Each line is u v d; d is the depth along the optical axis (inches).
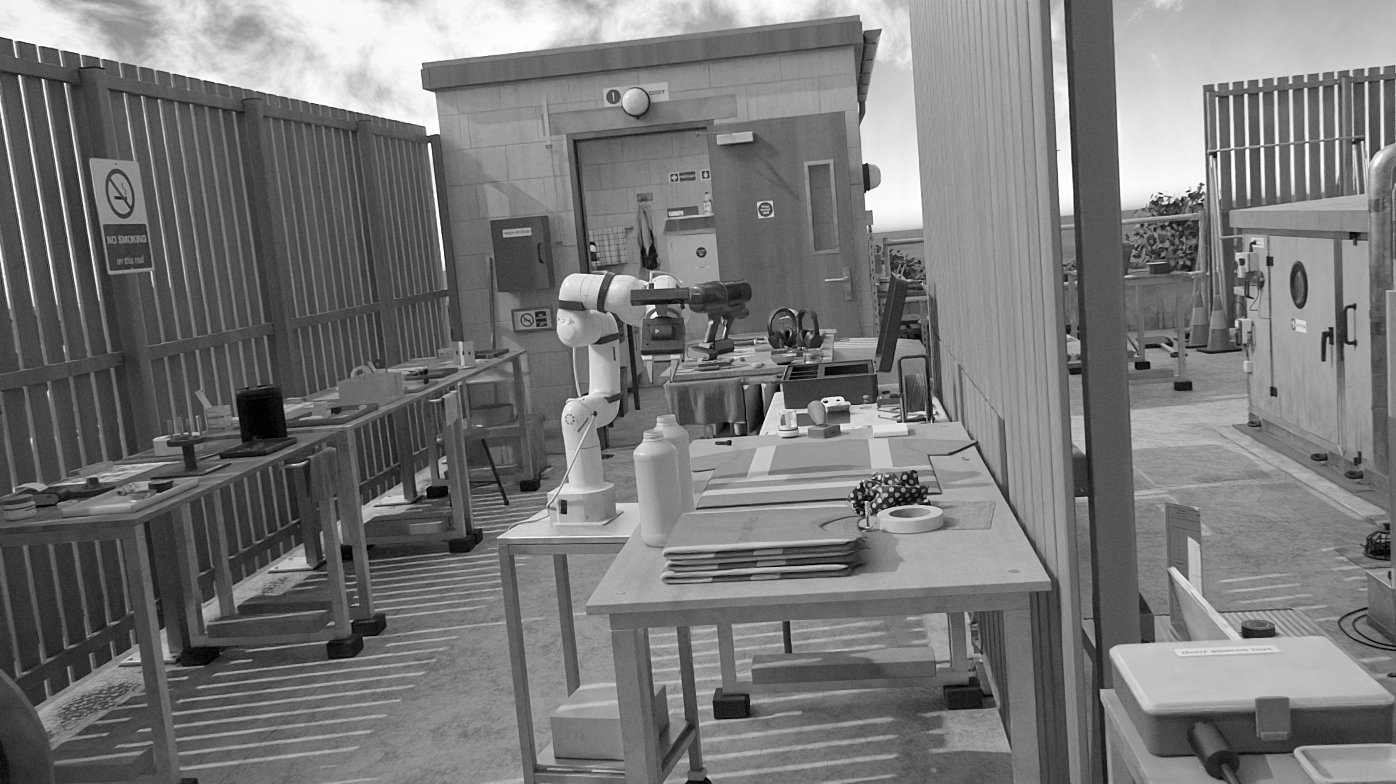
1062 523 76.18
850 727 136.43
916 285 368.09
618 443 333.33
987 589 79.14
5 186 157.32
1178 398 324.85
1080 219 73.58
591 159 438.27
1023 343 88.16
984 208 105.56
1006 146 88.77
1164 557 188.15
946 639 161.18
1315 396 235.69
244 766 141.11
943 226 149.34
